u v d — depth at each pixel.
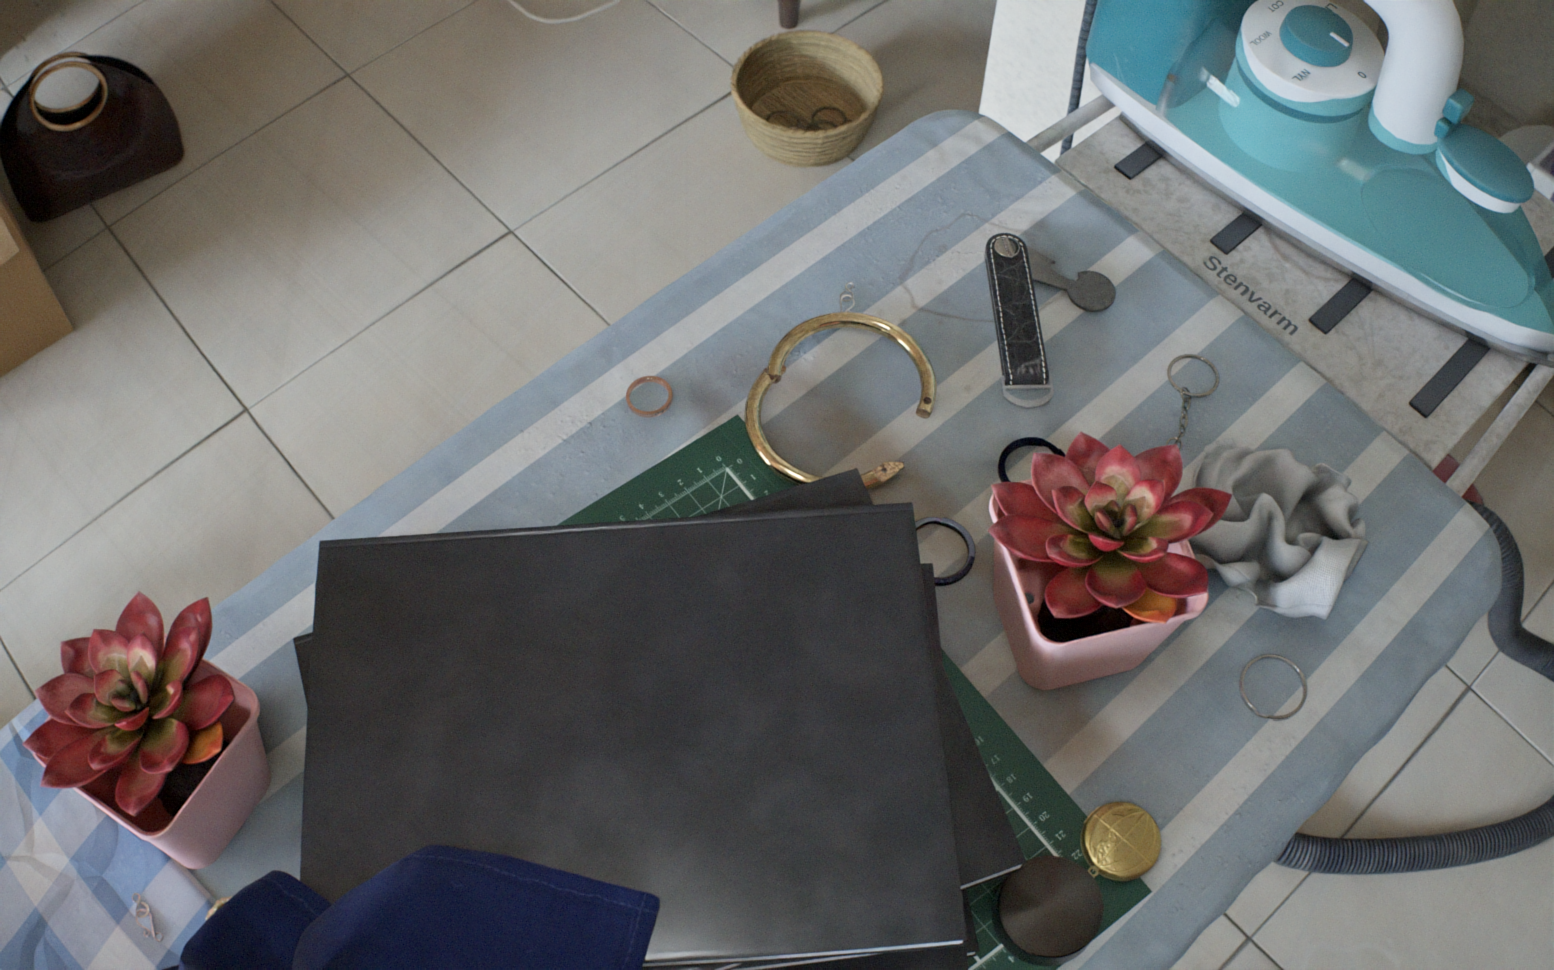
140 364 1.776
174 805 0.551
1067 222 0.728
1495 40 1.863
